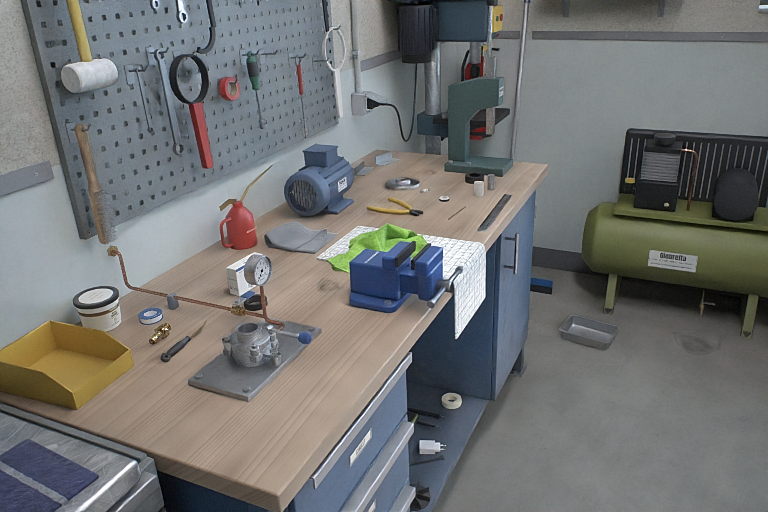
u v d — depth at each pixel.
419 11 2.516
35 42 1.276
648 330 3.058
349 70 2.438
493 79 2.243
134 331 1.431
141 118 1.540
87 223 1.443
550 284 3.392
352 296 1.507
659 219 3.012
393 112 2.840
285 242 1.832
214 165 1.799
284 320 1.426
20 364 1.290
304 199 2.011
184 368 1.291
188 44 1.643
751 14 2.835
